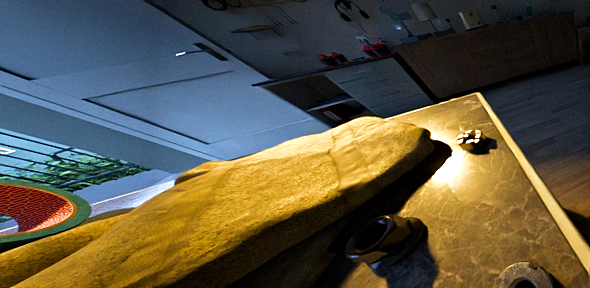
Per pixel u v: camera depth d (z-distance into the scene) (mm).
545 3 2093
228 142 1546
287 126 1628
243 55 1392
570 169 873
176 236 84
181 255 77
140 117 1283
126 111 1243
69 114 1178
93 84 1119
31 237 151
